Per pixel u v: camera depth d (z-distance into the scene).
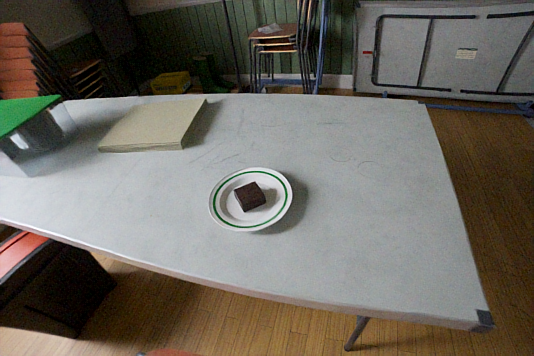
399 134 0.761
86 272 1.120
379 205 0.585
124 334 1.107
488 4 1.571
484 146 1.709
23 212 0.718
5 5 1.613
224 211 0.618
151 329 1.118
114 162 0.842
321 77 2.349
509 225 1.240
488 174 1.517
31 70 1.342
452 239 0.492
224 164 0.759
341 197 0.618
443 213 0.540
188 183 0.720
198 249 0.562
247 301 1.180
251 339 1.051
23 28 1.293
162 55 2.812
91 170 0.828
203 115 0.983
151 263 0.548
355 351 0.958
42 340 1.115
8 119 0.835
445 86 2.054
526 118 1.881
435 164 0.652
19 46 1.346
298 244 0.542
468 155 1.666
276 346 1.018
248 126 0.887
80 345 1.083
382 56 2.055
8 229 1.699
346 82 2.499
